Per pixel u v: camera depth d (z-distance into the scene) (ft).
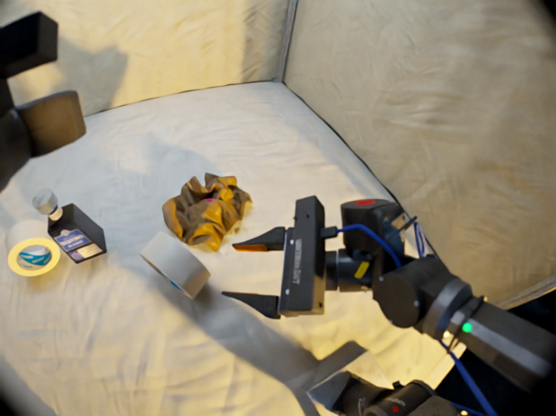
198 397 0.867
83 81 1.819
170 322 1.099
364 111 1.960
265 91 2.800
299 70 2.615
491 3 0.646
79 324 0.952
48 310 0.934
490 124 0.977
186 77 2.470
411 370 1.022
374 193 1.926
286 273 0.854
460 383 2.901
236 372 0.986
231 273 1.342
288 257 0.894
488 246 1.139
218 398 0.881
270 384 0.964
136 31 1.753
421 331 0.479
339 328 1.197
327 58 2.132
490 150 1.023
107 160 1.755
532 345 0.202
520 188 0.884
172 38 2.005
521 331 0.248
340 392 0.923
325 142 2.276
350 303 1.302
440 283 0.486
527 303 4.081
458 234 1.381
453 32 0.969
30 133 0.353
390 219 0.653
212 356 1.023
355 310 1.275
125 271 1.227
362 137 2.077
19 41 0.216
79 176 1.603
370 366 1.020
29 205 1.331
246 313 1.203
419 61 1.289
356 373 0.994
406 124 1.593
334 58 2.041
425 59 1.241
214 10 1.954
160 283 1.228
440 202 1.482
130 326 1.033
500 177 1.003
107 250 1.282
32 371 0.661
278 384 0.967
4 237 1.102
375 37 1.546
